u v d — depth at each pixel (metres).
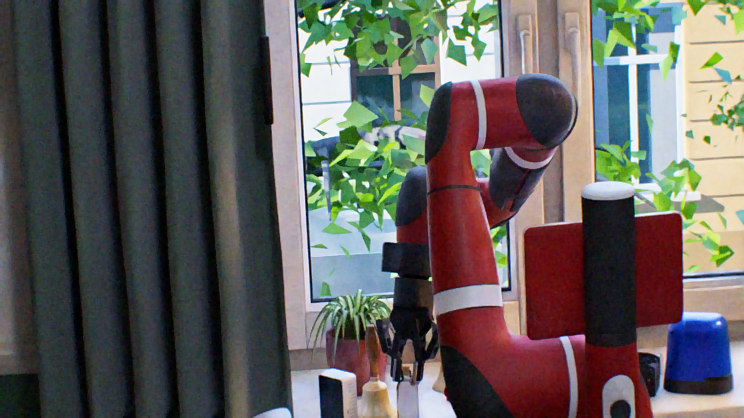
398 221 3.263
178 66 3.084
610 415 2.739
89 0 3.146
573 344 2.803
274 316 3.273
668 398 3.335
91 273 3.154
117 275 3.258
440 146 2.848
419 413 3.343
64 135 3.237
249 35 3.180
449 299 2.806
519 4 3.484
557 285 2.745
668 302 2.785
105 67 3.204
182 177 3.112
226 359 3.146
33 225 3.151
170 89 3.075
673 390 3.356
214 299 3.278
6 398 3.385
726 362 3.335
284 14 3.478
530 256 2.732
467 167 2.846
